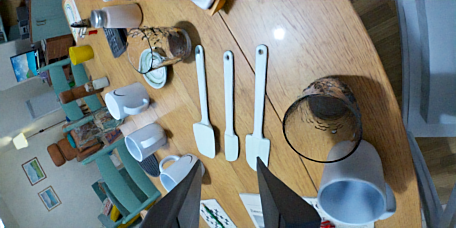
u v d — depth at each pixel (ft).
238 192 1.493
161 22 1.226
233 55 1.022
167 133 1.745
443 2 1.174
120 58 1.722
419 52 1.711
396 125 0.689
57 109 10.450
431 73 1.500
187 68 1.259
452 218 0.740
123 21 1.202
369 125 0.761
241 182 1.421
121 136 9.371
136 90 1.588
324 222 1.072
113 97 1.437
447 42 1.284
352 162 0.662
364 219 0.637
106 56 1.885
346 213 0.712
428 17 1.321
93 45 1.990
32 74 8.472
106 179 2.719
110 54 1.814
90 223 12.141
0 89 7.859
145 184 3.059
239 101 1.124
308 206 0.318
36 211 9.710
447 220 0.783
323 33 0.731
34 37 5.972
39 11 5.109
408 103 2.008
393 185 0.776
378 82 0.678
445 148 2.125
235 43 0.985
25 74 7.971
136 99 1.570
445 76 1.407
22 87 9.144
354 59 0.701
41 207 10.080
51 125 11.787
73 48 1.855
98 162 2.694
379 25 2.213
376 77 0.676
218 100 1.216
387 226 0.858
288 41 0.829
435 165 2.296
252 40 0.925
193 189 0.436
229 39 0.995
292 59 0.852
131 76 1.725
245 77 1.035
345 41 0.695
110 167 2.818
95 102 3.060
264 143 1.112
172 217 0.316
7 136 7.996
